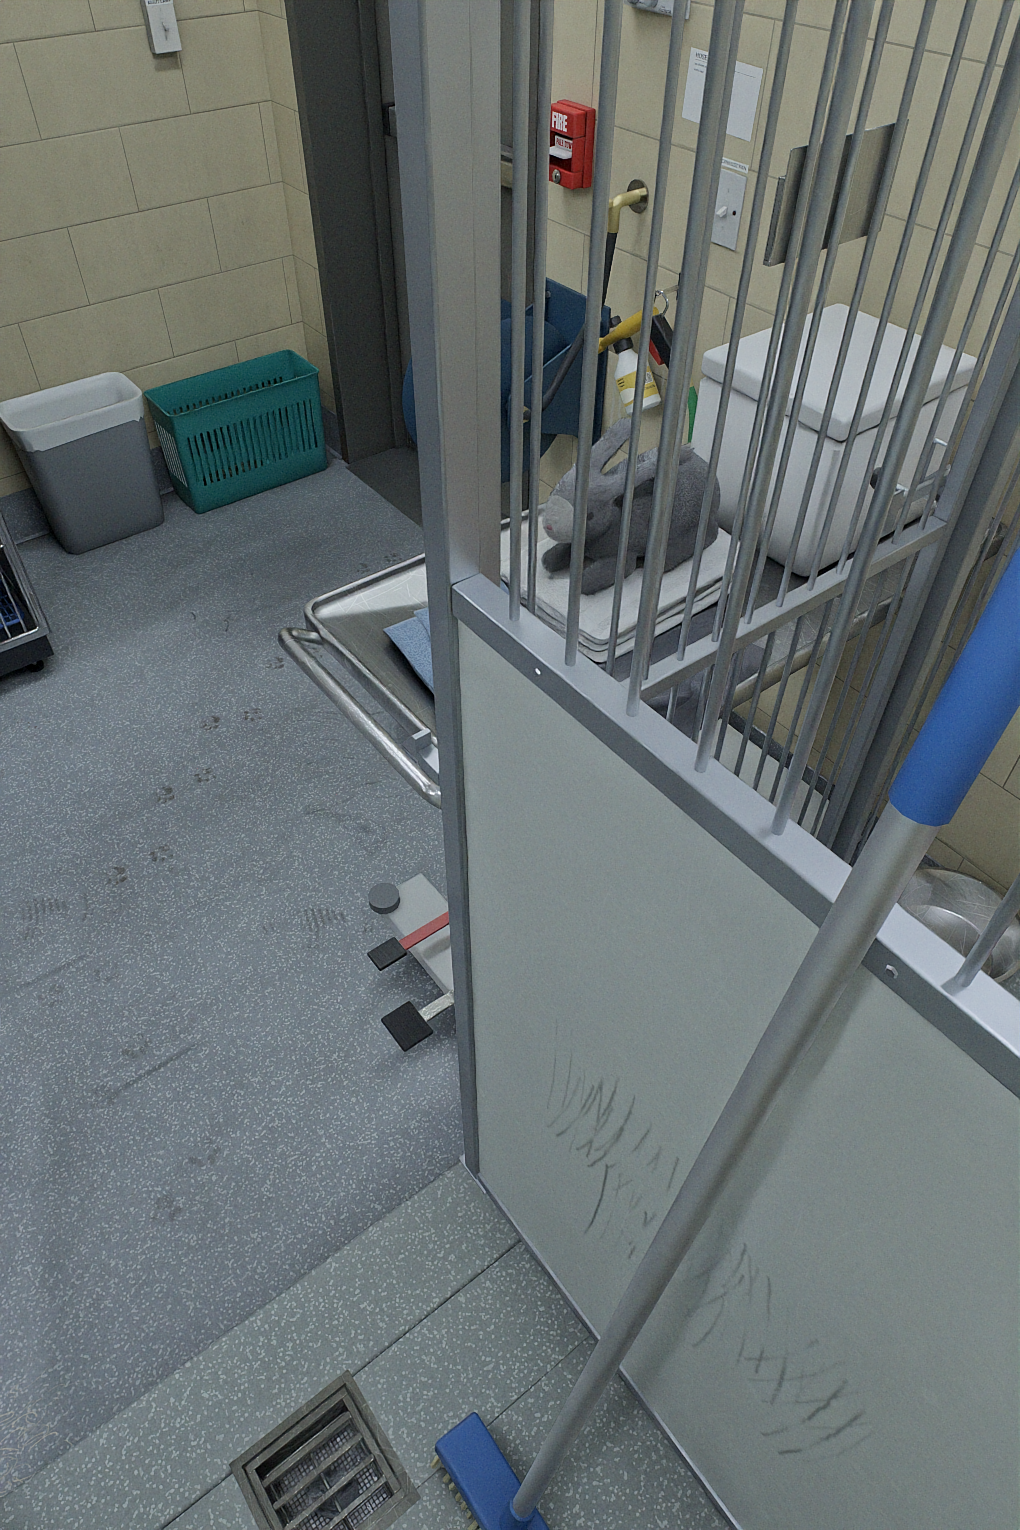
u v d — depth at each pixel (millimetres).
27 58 2365
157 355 2968
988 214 1362
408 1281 1458
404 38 500
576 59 1820
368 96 2661
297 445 3413
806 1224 731
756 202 737
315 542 3028
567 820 756
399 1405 1349
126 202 2676
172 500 3195
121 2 2413
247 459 3327
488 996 1110
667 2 1583
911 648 1428
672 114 642
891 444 391
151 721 2477
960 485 1213
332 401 3267
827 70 703
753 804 580
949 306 350
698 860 631
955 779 406
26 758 2388
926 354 363
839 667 1961
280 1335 1409
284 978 1964
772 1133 712
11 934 2036
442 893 2108
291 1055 1849
